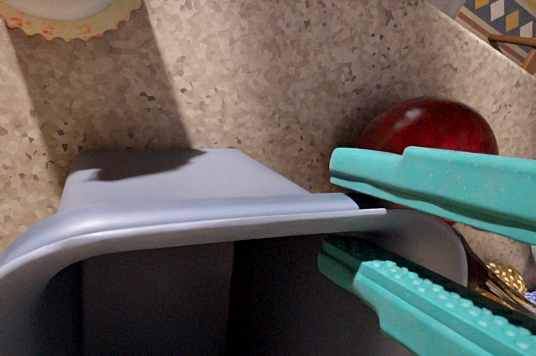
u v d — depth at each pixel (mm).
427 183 97
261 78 236
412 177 101
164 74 217
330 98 256
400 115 228
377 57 258
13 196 211
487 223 84
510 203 78
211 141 237
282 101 245
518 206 77
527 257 378
